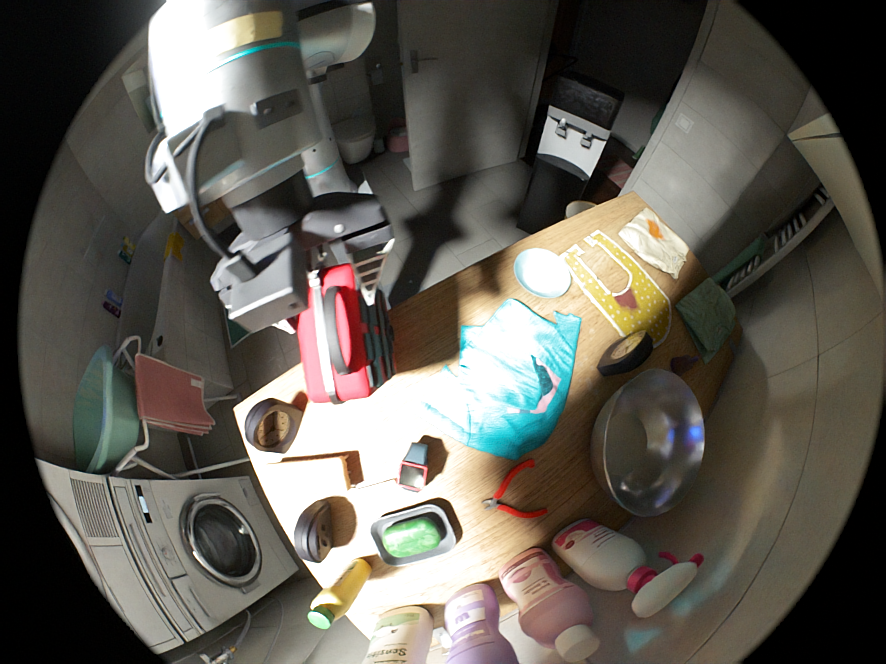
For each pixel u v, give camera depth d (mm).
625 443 388
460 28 797
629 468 371
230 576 464
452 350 454
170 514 421
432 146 1543
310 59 130
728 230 829
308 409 408
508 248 538
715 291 509
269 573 690
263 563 710
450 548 316
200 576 348
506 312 480
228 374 1270
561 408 399
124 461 305
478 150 1758
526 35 918
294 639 296
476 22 776
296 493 318
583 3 1117
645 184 1185
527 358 442
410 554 300
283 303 116
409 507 357
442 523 343
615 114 736
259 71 60
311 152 409
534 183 1328
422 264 1593
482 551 331
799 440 112
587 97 738
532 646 178
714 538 152
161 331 776
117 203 704
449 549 315
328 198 164
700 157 757
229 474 1067
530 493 368
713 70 329
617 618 153
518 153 2025
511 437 400
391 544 301
